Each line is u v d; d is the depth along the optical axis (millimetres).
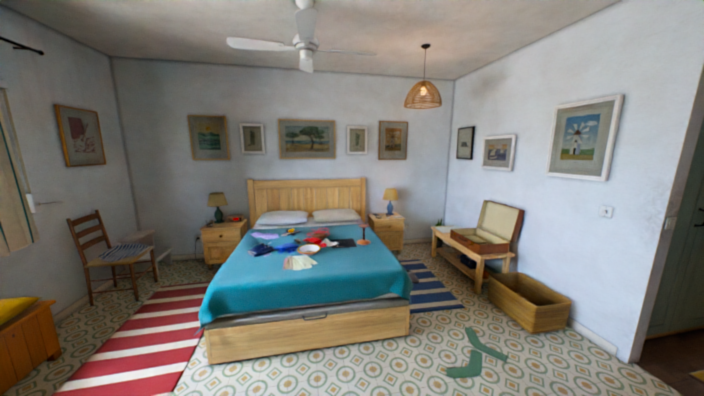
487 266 3257
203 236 3146
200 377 1719
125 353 1913
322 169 3702
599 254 2003
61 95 2357
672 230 1671
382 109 3709
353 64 3182
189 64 3126
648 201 1705
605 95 1929
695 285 2023
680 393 1626
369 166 3836
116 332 2129
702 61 1455
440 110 3890
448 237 3218
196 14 2031
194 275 3117
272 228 3118
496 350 1965
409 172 3984
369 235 2855
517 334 2143
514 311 2392
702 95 1497
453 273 3208
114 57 2965
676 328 2081
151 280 2992
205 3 1878
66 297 2342
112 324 2235
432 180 4091
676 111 1563
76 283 2447
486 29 2251
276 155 3537
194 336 2088
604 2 1835
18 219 1835
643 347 2008
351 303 1988
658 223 1660
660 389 1652
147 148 3209
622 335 1872
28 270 2034
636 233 1773
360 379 1712
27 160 2052
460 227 3556
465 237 2872
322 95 3506
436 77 3719
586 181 2080
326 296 1908
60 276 2292
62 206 2332
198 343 2022
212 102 3255
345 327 1965
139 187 3275
